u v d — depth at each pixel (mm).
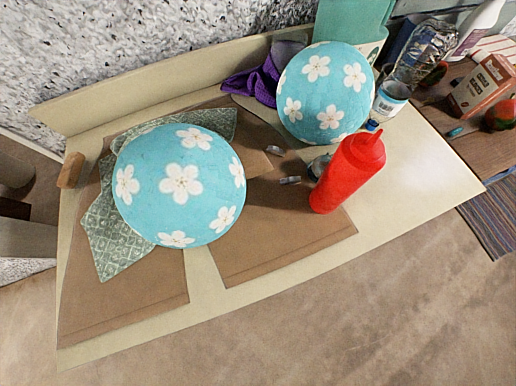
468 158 416
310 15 416
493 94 380
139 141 169
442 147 371
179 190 163
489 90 382
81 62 329
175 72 392
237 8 353
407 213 319
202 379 924
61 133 400
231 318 1040
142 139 169
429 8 458
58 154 477
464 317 983
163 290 280
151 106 441
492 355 903
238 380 920
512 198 1244
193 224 181
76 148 401
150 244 297
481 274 1067
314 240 303
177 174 161
